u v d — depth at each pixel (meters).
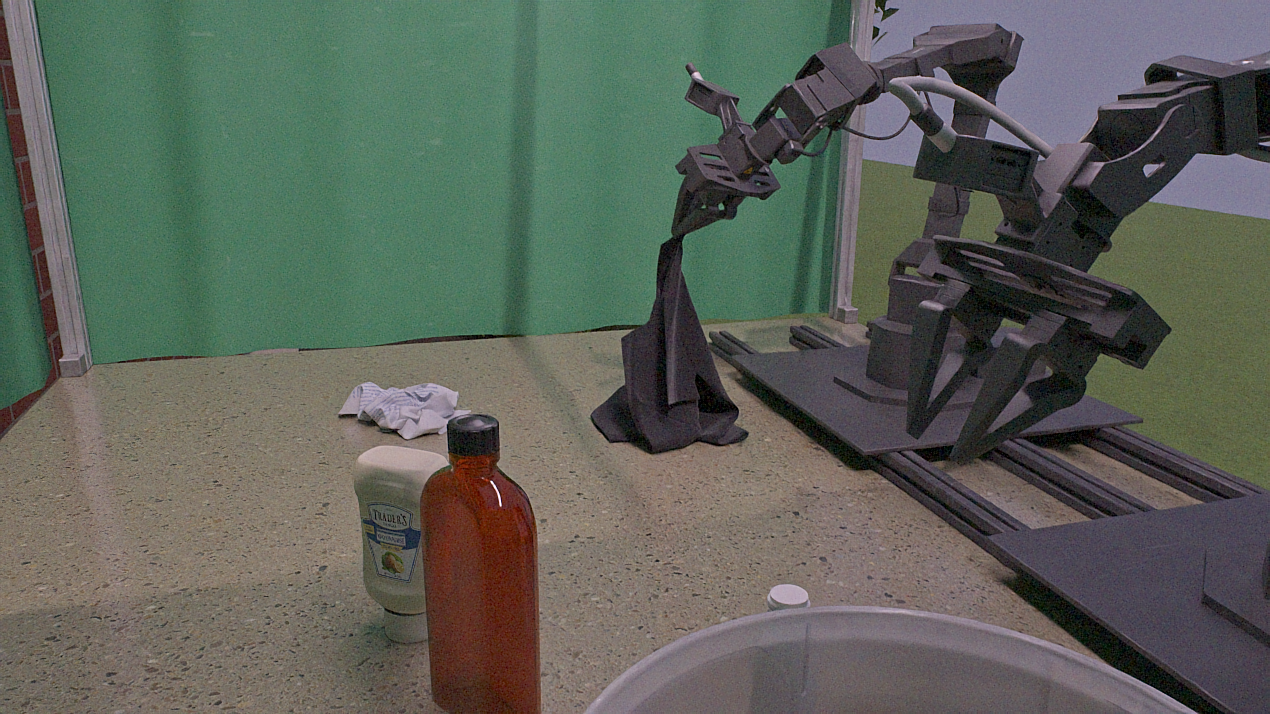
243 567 0.811
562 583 0.792
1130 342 0.469
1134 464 1.049
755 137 0.984
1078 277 0.470
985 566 0.830
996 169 0.458
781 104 0.962
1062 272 0.479
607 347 1.511
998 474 1.030
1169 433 3.901
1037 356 0.476
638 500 0.953
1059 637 0.723
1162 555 0.778
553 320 1.582
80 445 1.077
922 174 0.479
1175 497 0.977
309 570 0.808
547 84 1.482
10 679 0.656
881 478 1.015
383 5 1.380
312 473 1.008
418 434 1.107
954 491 0.912
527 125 1.489
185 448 1.072
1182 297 6.516
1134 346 0.466
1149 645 0.651
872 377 1.209
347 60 1.381
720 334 1.500
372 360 1.423
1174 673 0.624
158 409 1.198
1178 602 0.707
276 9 1.345
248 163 1.384
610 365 1.414
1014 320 0.538
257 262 1.429
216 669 0.670
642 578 0.802
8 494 0.948
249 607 0.750
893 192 12.980
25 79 1.237
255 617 0.736
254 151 1.383
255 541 0.858
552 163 1.515
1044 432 1.065
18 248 1.236
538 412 1.206
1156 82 0.543
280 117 1.385
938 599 0.775
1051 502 0.961
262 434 1.118
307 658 0.684
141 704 0.631
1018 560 0.768
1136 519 0.843
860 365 1.272
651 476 1.012
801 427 1.165
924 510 0.939
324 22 1.362
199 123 1.340
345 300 1.470
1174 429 3.948
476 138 1.483
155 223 1.375
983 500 0.892
